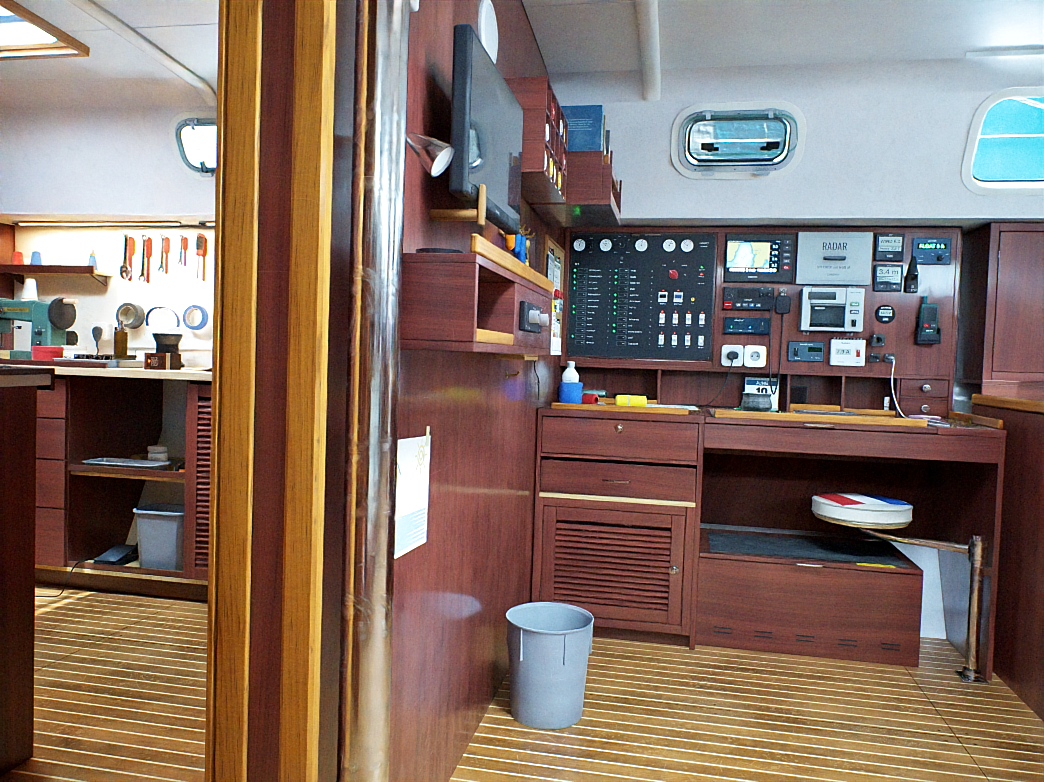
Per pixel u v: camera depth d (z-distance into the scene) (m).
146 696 2.171
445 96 1.560
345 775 1.093
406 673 1.468
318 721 1.073
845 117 2.659
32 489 1.802
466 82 1.392
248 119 1.035
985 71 2.482
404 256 1.209
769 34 2.335
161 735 1.958
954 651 2.729
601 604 2.715
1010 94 2.526
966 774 1.900
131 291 3.596
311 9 1.020
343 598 1.093
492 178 1.585
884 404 3.033
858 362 2.974
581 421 2.704
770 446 2.587
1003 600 2.497
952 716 2.216
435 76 1.493
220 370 1.060
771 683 2.403
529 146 2.008
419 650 1.540
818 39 2.351
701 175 2.845
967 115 2.587
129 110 3.050
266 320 1.051
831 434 2.548
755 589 2.662
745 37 2.360
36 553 3.058
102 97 3.025
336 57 1.072
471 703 1.975
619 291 3.160
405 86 1.079
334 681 1.149
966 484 2.714
